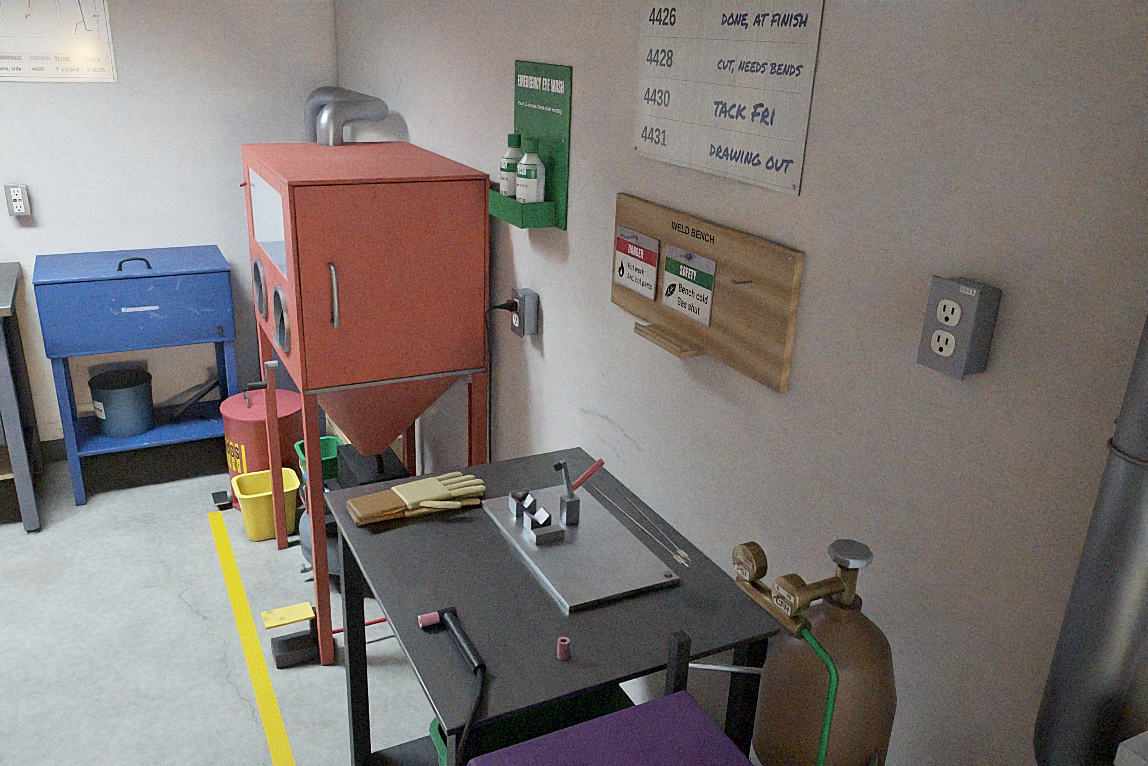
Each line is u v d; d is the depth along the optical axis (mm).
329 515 2951
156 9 3478
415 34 2895
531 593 1592
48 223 3557
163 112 3604
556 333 2246
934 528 1247
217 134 3717
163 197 3706
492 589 1599
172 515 3485
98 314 3320
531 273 2333
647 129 1753
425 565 1662
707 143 1588
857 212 1299
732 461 1650
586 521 1808
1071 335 1031
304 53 3760
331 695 2588
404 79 3053
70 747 2372
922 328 1221
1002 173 1083
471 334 2551
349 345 2403
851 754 1187
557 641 1470
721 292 1583
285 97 3784
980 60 1090
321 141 2833
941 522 1234
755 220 1504
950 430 1201
